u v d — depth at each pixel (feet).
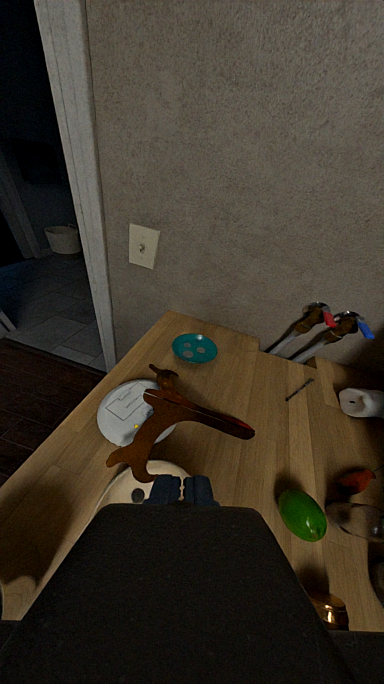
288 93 0.796
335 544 0.873
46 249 7.889
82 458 0.928
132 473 0.773
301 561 0.812
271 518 0.897
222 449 1.078
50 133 6.098
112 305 2.187
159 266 1.612
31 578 0.603
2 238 8.457
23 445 3.242
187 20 0.737
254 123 0.882
